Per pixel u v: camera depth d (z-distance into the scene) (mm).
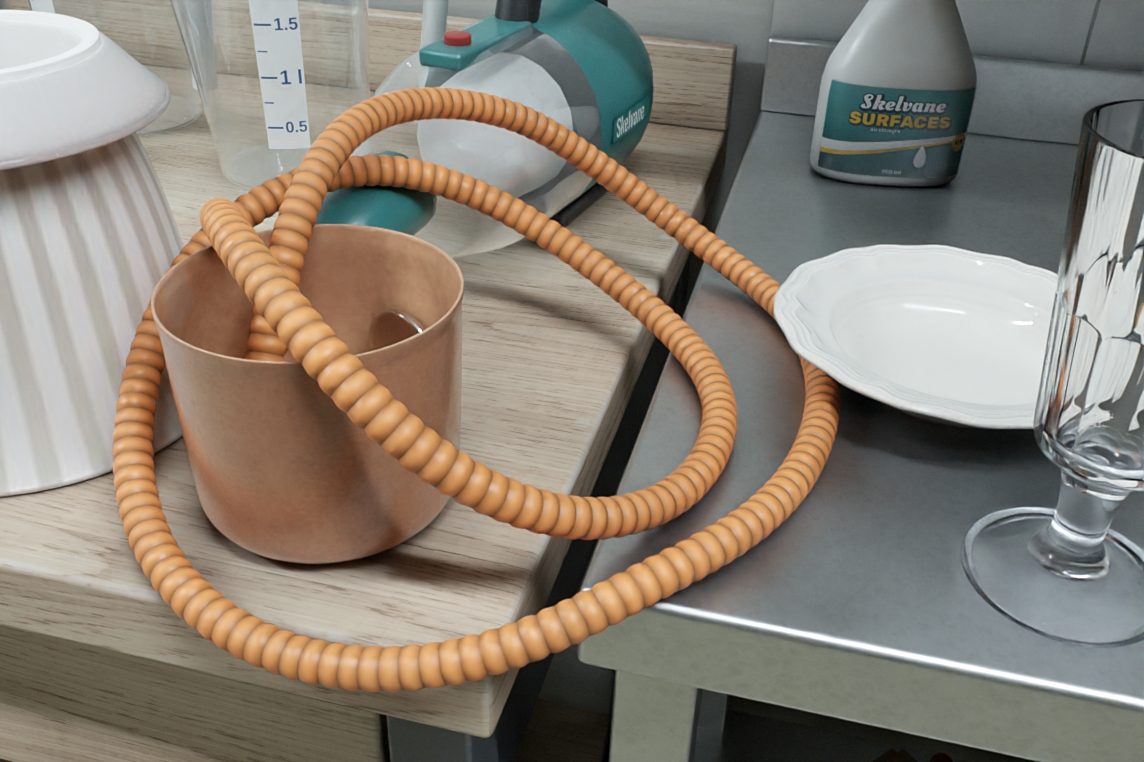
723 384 511
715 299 620
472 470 379
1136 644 398
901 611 409
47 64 444
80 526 465
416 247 475
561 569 645
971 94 745
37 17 509
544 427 540
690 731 469
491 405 555
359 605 430
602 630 395
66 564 445
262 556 453
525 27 673
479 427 538
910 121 747
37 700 546
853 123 754
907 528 451
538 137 611
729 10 904
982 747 402
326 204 565
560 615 390
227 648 406
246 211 526
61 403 479
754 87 931
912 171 766
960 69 735
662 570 400
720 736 1231
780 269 656
